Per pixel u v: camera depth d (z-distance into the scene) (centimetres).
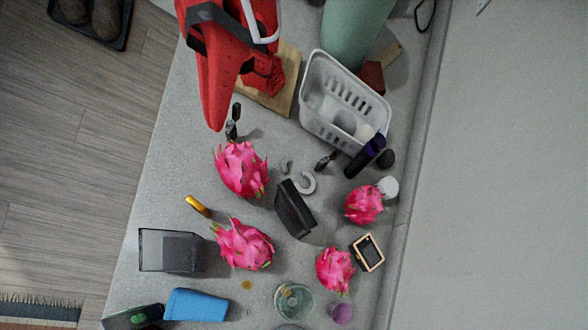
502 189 35.8
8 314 88.8
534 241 29.9
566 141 29.0
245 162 36.0
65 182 94.7
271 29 29.4
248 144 37.6
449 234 44.0
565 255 26.6
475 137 43.2
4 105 86.6
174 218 39.5
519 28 39.4
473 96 46.1
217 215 42.4
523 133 34.6
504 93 39.3
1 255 87.7
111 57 99.6
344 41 45.8
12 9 86.6
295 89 48.1
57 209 94.0
